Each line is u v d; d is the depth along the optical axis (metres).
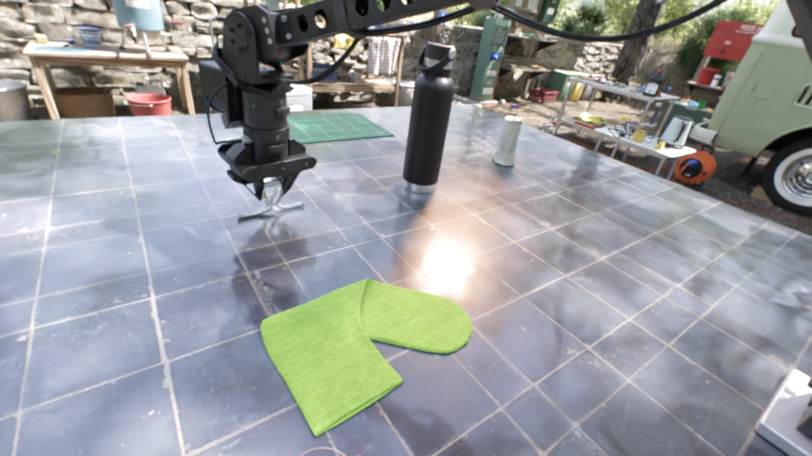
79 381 0.327
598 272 0.581
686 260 0.649
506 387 0.379
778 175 3.205
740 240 0.746
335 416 0.326
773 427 0.361
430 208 0.691
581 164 1.030
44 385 0.320
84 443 0.286
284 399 0.337
